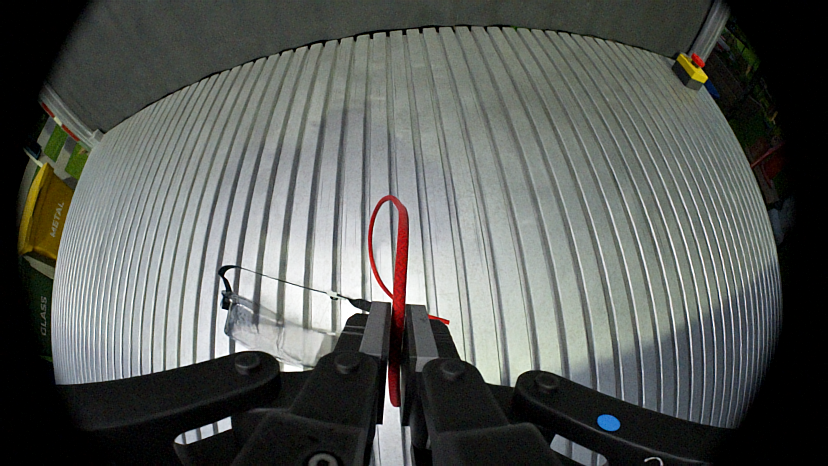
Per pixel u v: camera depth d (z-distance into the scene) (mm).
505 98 354
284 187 324
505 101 352
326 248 287
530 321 252
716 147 302
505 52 400
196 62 433
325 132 353
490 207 291
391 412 219
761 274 196
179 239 318
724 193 266
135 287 290
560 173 301
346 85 391
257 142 361
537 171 304
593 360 221
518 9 403
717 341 188
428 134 336
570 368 218
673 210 270
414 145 346
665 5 288
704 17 245
